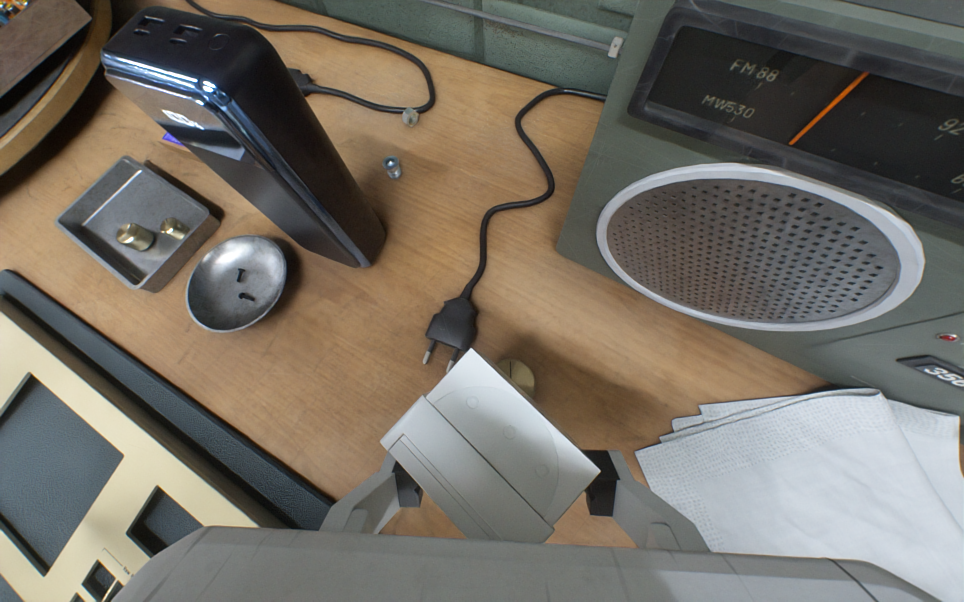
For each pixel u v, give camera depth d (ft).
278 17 1.343
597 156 0.545
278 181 0.566
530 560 0.286
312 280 0.944
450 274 0.909
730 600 0.251
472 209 0.968
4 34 1.025
